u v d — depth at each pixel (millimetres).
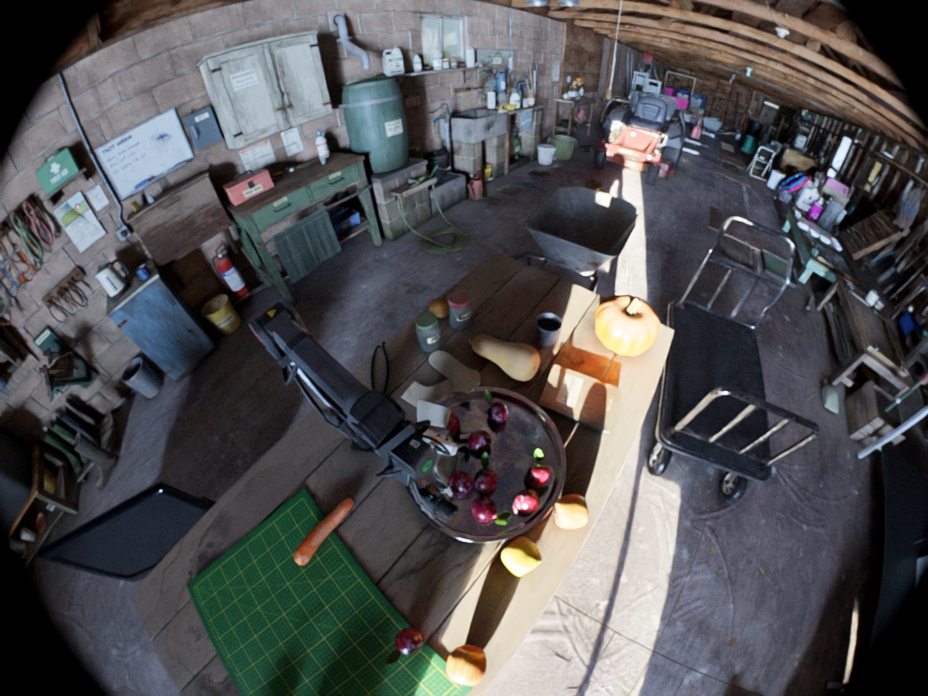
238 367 1929
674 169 4193
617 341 867
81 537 560
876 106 1392
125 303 1304
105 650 586
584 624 984
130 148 1115
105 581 866
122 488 1276
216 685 344
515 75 3721
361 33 1904
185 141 1404
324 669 419
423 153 3276
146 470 1383
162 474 1381
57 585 692
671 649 849
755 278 1350
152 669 641
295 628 469
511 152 3992
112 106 874
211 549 561
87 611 691
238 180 1742
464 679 384
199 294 2025
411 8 2052
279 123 1714
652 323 837
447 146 3142
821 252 2329
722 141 7388
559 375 868
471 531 623
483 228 2954
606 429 753
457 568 574
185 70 1130
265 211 1779
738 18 1572
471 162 3356
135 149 1147
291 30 1495
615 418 788
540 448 745
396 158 2417
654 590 1035
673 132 3718
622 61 6456
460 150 3321
